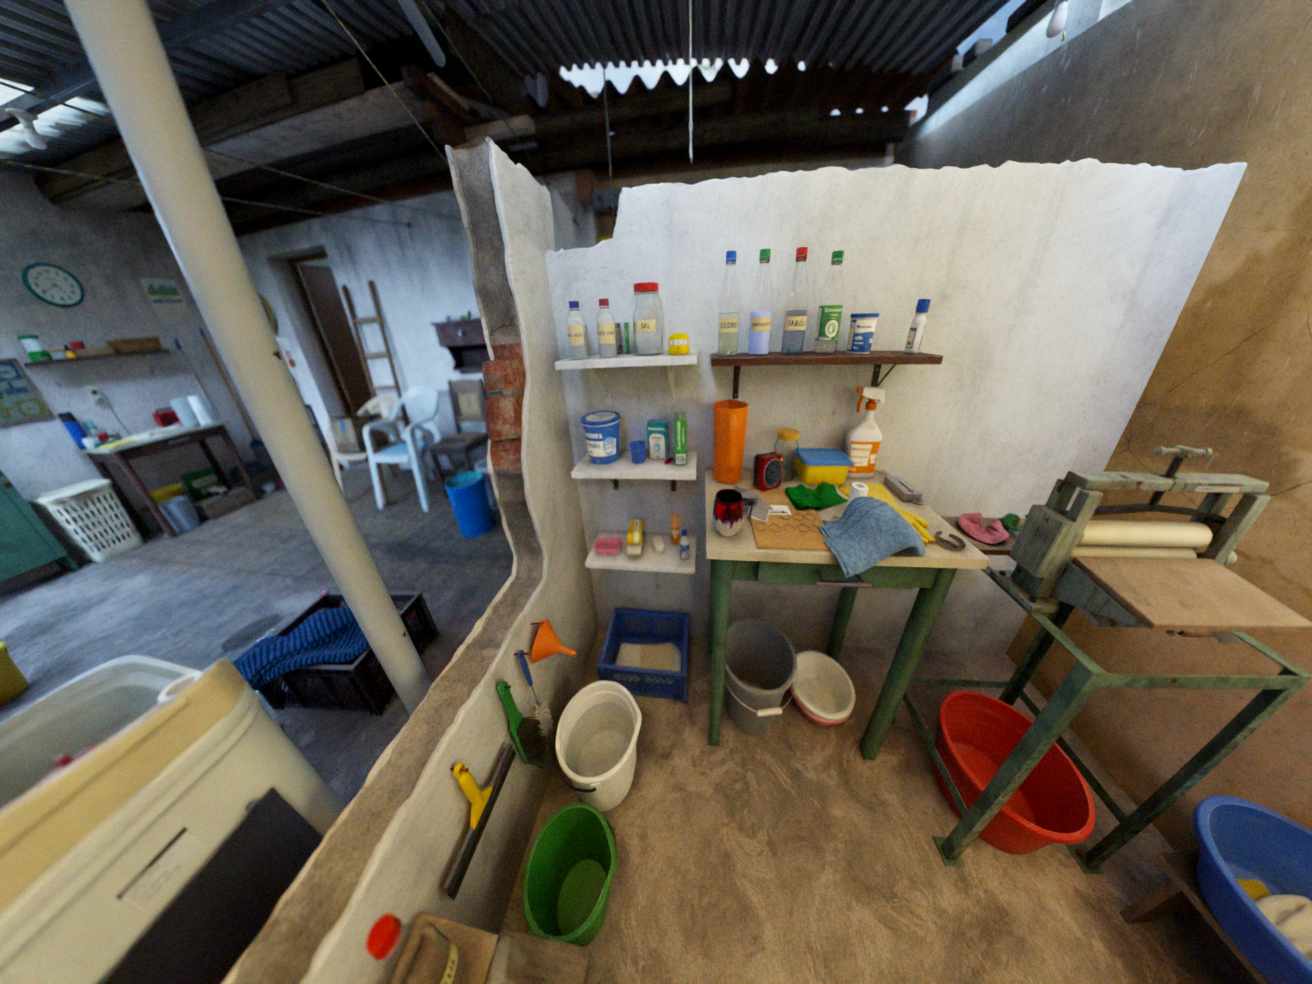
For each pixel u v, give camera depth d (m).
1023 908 0.740
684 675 1.203
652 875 0.855
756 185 0.847
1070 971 0.646
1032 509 0.645
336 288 3.547
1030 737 0.627
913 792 0.973
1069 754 0.866
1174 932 0.663
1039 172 0.748
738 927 0.766
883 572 0.747
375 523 2.607
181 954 0.391
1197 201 0.713
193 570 2.110
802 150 2.295
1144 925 0.681
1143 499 0.895
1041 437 0.993
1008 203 0.782
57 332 2.107
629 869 0.867
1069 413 0.953
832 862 0.855
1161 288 0.794
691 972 0.709
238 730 0.475
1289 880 0.547
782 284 0.932
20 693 1.273
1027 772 0.646
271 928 0.399
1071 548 0.603
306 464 0.543
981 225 0.809
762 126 1.907
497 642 0.836
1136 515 0.912
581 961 0.482
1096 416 0.944
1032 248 0.810
